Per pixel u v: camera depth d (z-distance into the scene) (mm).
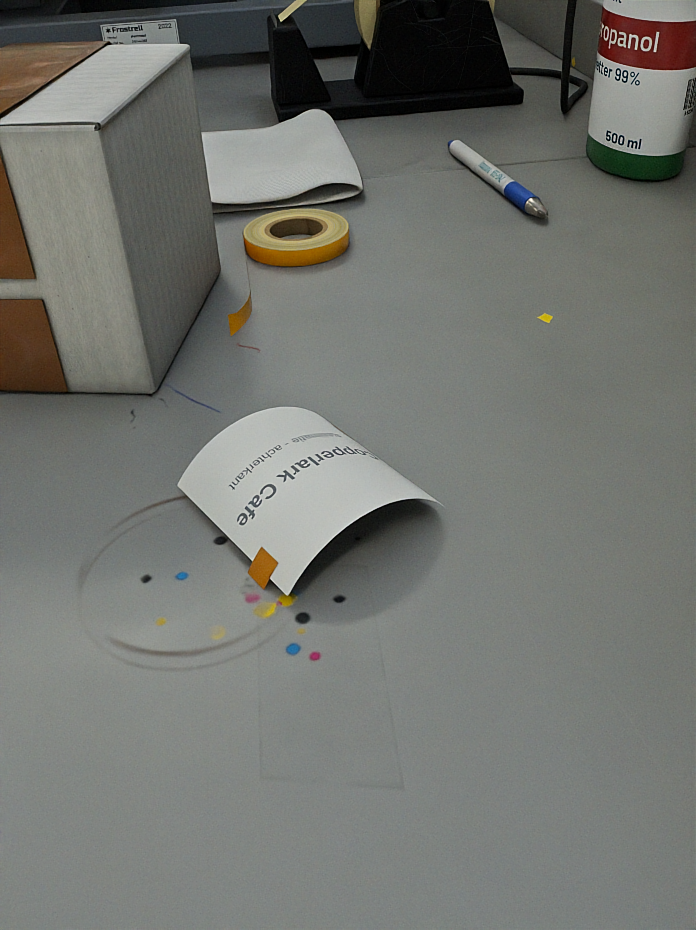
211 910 195
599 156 562
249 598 272
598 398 354
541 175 565
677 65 502
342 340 402
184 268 400
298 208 537
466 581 274
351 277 455
